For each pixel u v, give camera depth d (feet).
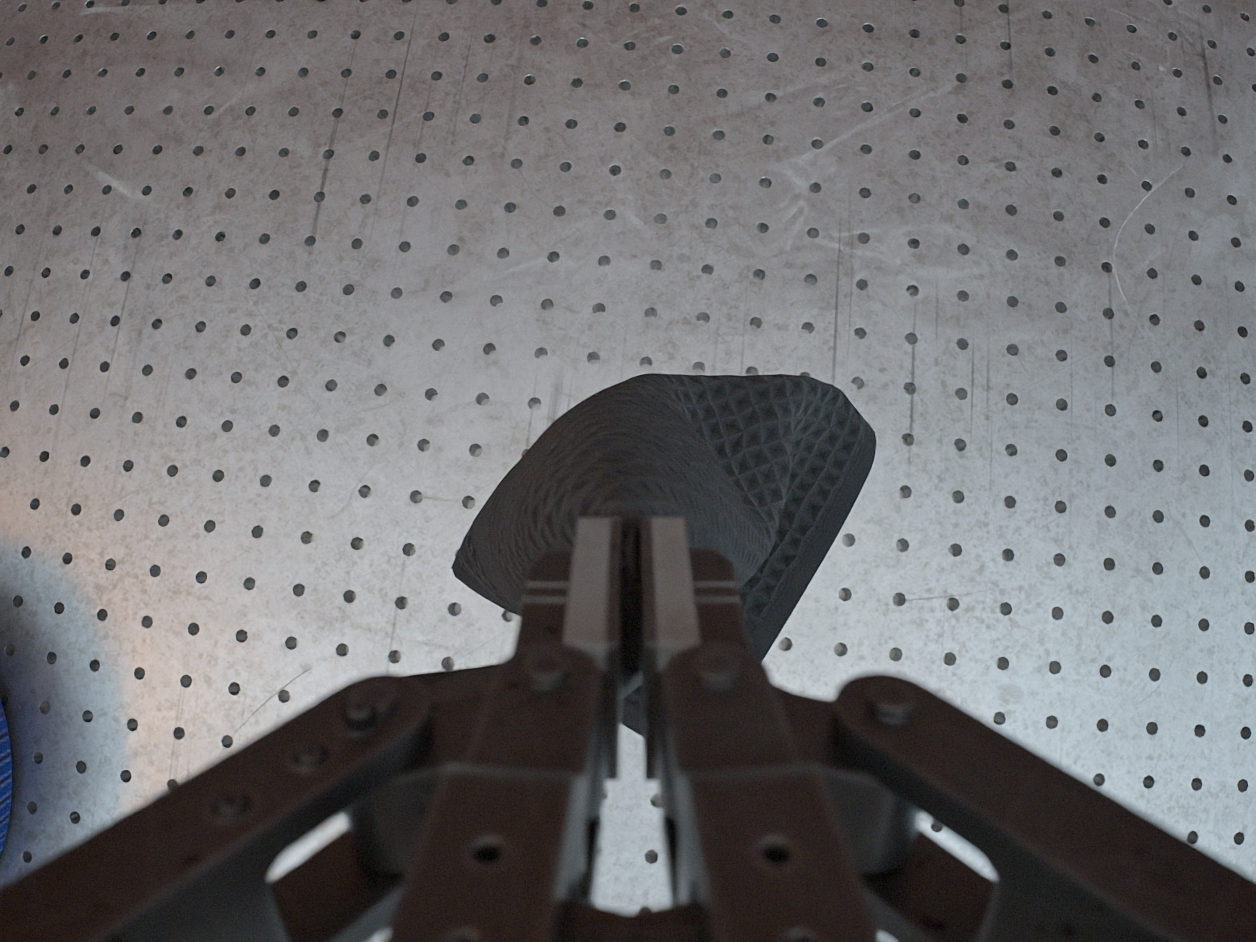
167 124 1.459
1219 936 0.198
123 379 1.377
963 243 1.358
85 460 1.369
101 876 0.223
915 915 0.284
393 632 1.287
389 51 1.463
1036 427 1.301
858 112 1.405
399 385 1.354
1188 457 1.282
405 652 1.281
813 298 1.351
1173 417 1.294
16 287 1.417
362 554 1.309
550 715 0.293
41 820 1.255
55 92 1.486
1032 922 0.237
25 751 1.275
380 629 1.288
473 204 1.403
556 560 0.425
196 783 0.260
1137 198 1.360
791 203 1.380
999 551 1.270
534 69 1.443
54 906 0.213
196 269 1.405
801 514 1.282
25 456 1.361
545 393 1.341
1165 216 1.353
